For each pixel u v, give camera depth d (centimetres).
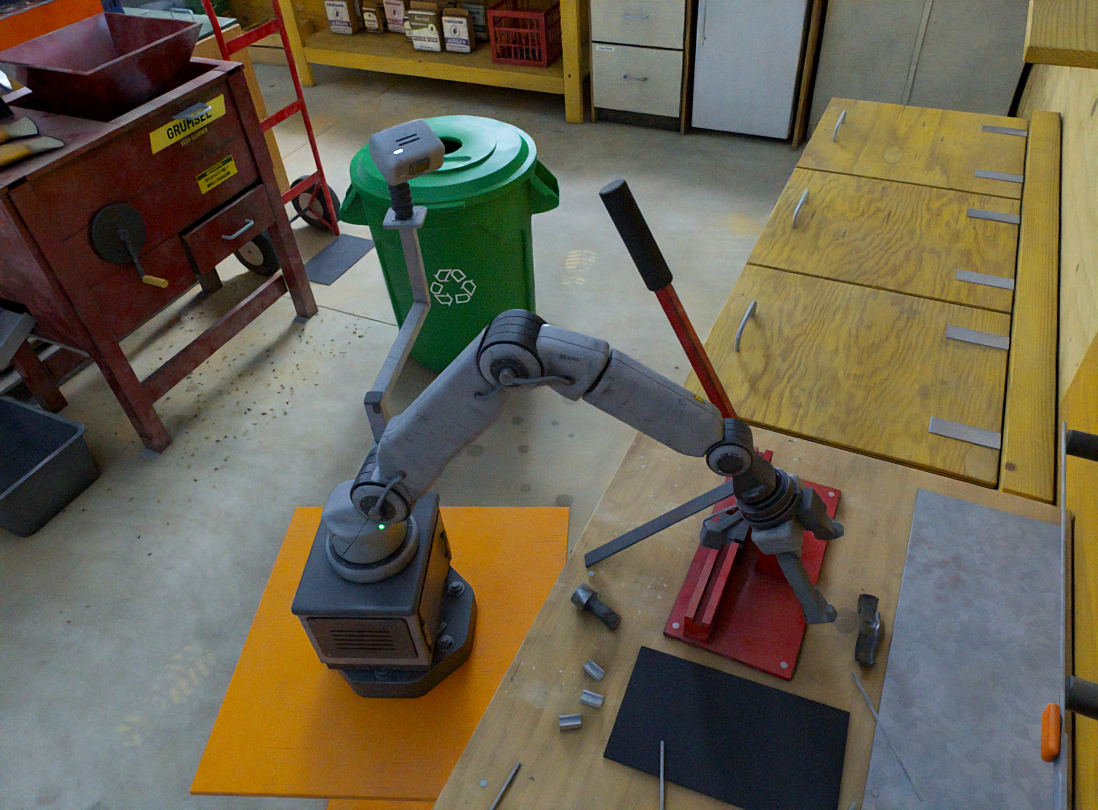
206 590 217.5
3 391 268.8
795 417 138.7
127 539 232.5
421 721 112.1
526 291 268.1
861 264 172.3
